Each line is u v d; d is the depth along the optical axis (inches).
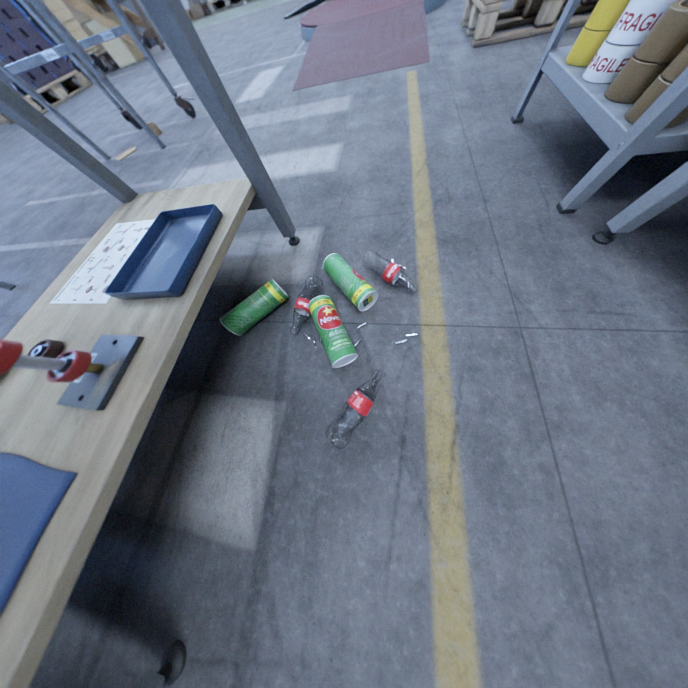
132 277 12.76
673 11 11.55
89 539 7.31
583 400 12.06
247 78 56.01
